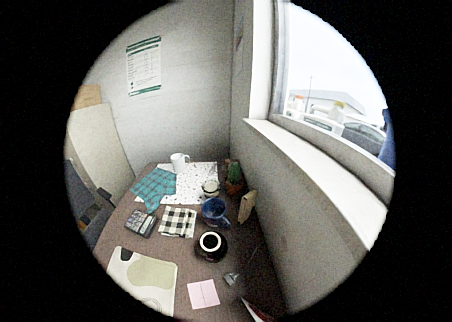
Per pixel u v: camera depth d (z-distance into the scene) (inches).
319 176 4.81
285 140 9.54
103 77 20.70
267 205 12.52
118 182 36.45
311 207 5.62
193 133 44.00
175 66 28.63
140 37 17.70
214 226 12.41
